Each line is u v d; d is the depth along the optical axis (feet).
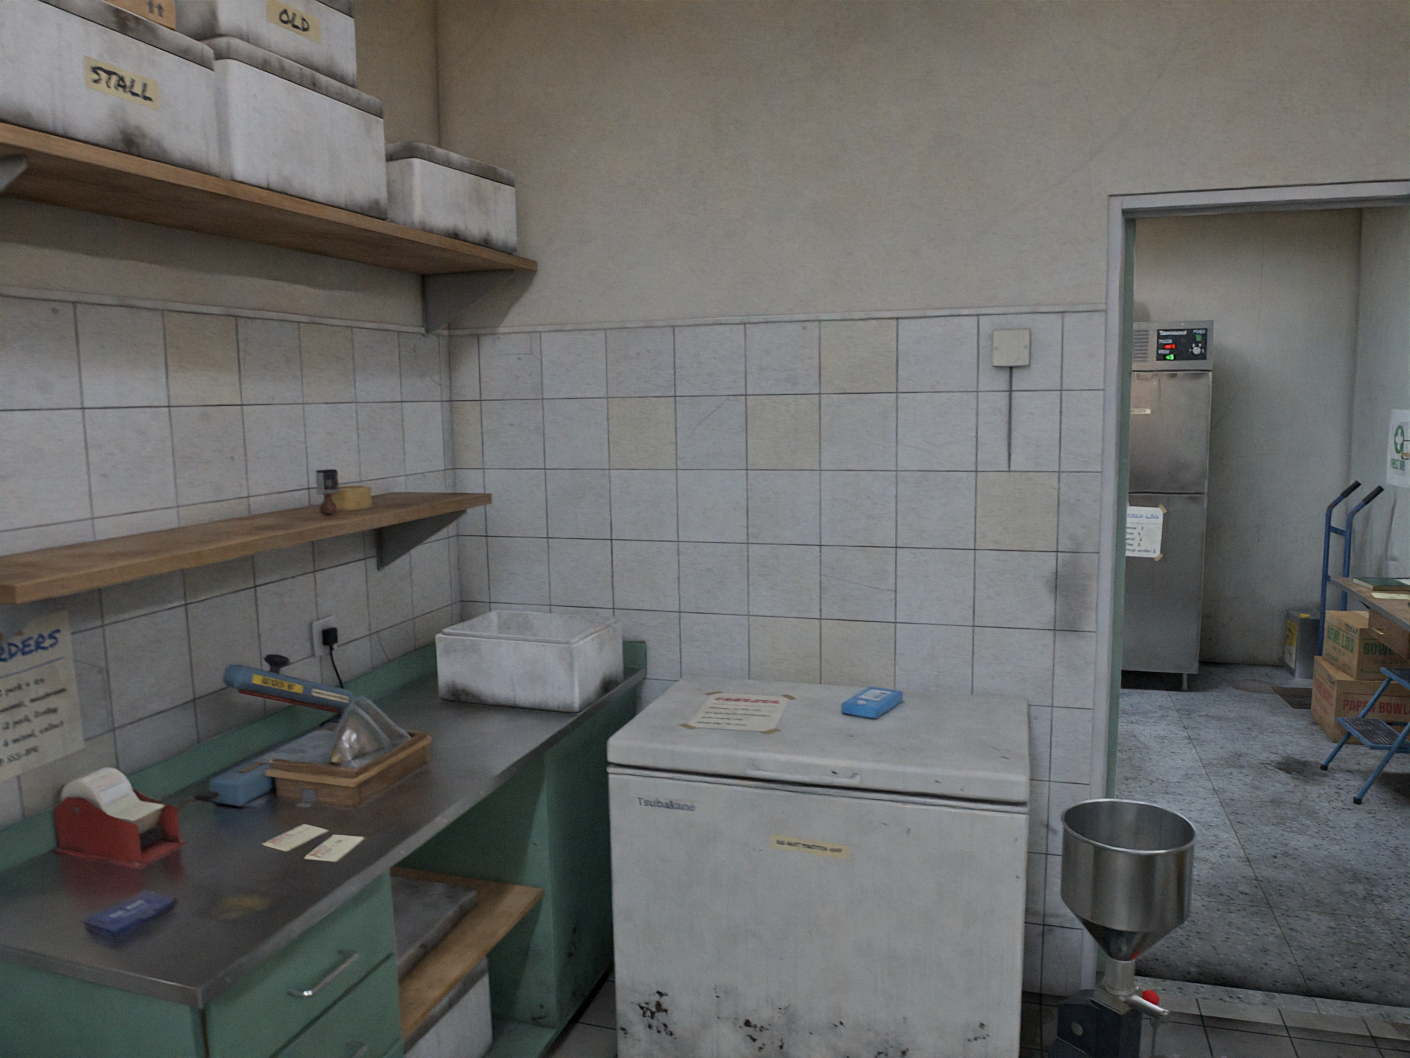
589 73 8.877
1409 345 15.322
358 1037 5.382
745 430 8.870
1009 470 8.238
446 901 7.342
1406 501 15.355
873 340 8.436
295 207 6.041
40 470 5.584
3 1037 4.741
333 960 5.175
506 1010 8.063
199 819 6.022
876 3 8.075
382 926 5.585
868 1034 6.999
